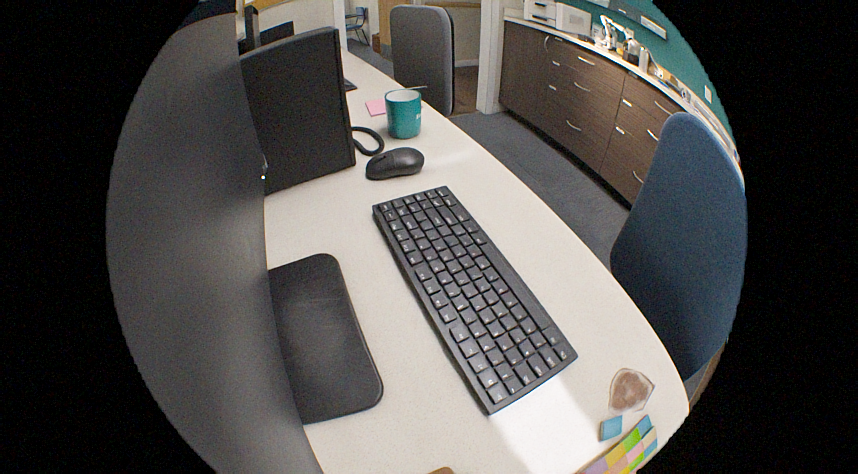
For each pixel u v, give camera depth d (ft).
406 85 4.039
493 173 1.874
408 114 2.008
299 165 1.724
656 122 3.529
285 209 1.677
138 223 0.227
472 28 9.785
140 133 0.219
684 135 1.002
